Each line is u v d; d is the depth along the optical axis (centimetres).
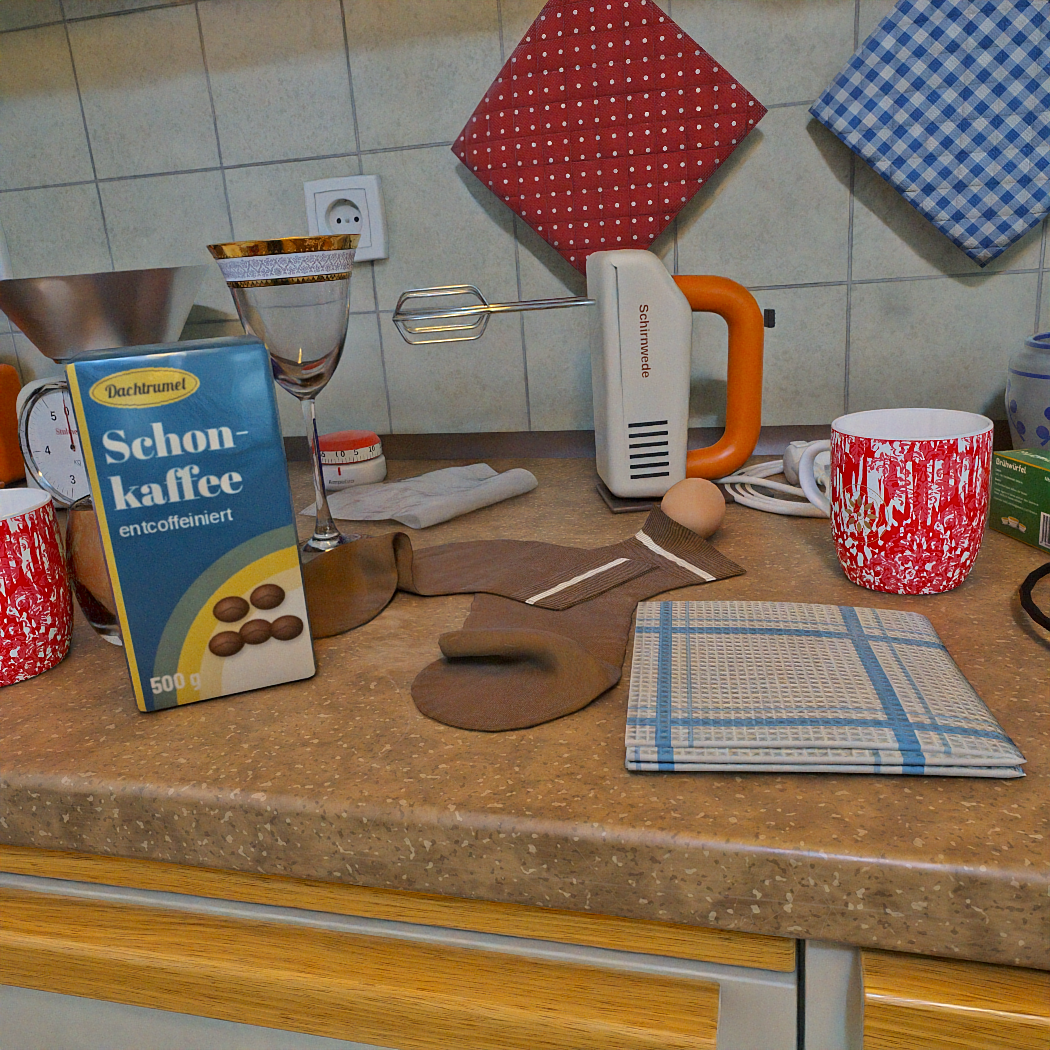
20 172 100.8
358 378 97.6
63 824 41.3
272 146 92.7
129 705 47.0
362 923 41.5
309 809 37.6
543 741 40.5
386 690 46.4
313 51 89.0
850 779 36.1
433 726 42.6
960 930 31.6
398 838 36.7
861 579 54.0
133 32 93.0
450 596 58.2
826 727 37.2
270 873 39.1
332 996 38.7
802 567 58.4
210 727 44.1
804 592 54.4
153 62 93.4
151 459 42.8
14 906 45.1
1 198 102.4
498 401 94.3
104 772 40.9
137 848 40.6
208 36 91.2
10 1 95.5
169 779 39.9
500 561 63.1
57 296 76.7
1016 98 71.8
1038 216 73.9
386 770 39.3
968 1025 31.4
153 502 43.2
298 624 47.0
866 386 84.8
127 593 43.9
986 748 35.5
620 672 45.8
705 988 36.9
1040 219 73.9
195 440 43.2
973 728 37.0
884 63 74.0
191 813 39.2
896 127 74.5
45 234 102.3
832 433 53.8
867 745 36.0
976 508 51.0
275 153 92.9
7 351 108.0
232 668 46.4
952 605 51.1
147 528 43.4
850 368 84.7
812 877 32.5
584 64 79.1
